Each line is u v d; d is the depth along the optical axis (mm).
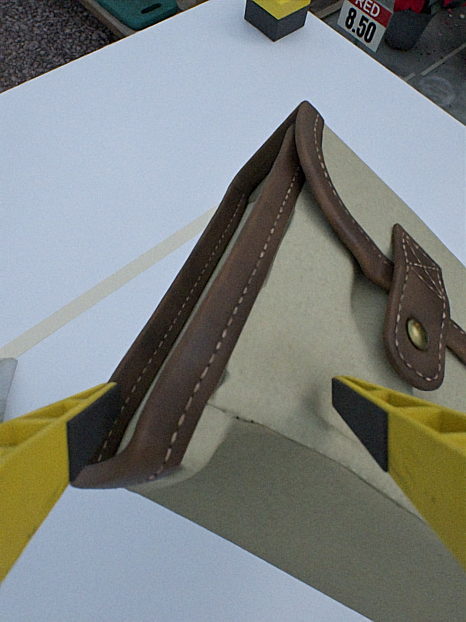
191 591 329
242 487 115
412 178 530
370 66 614
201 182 497
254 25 623
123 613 320
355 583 140
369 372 124
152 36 597
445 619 149
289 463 108
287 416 102
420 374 124
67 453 76
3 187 468
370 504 117
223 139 528
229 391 96
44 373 388
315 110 161
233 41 609
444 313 144
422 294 139
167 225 468
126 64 568
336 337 121
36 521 63
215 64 585
